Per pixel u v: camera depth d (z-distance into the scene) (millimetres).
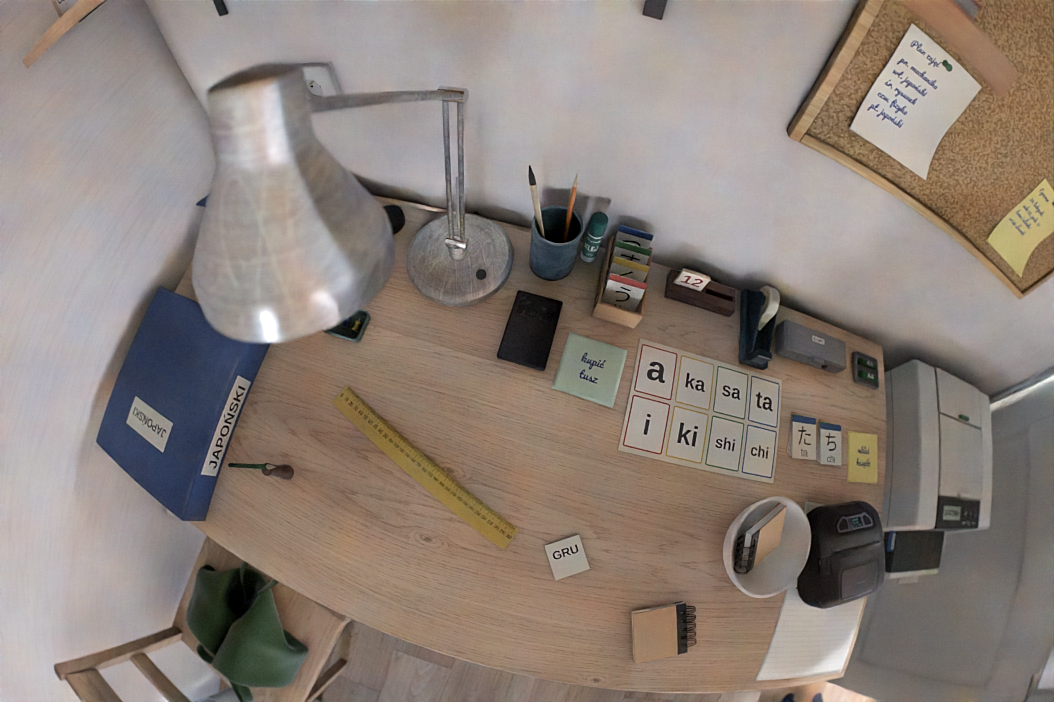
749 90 322
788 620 393
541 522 467
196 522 435
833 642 364
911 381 514
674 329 576
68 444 381
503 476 490
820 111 292
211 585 550
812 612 392
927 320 475
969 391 482
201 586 547
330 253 183
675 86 355
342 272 189
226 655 457
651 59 336
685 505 474
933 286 408
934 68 167
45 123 225
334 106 194
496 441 508
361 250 198
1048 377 322
